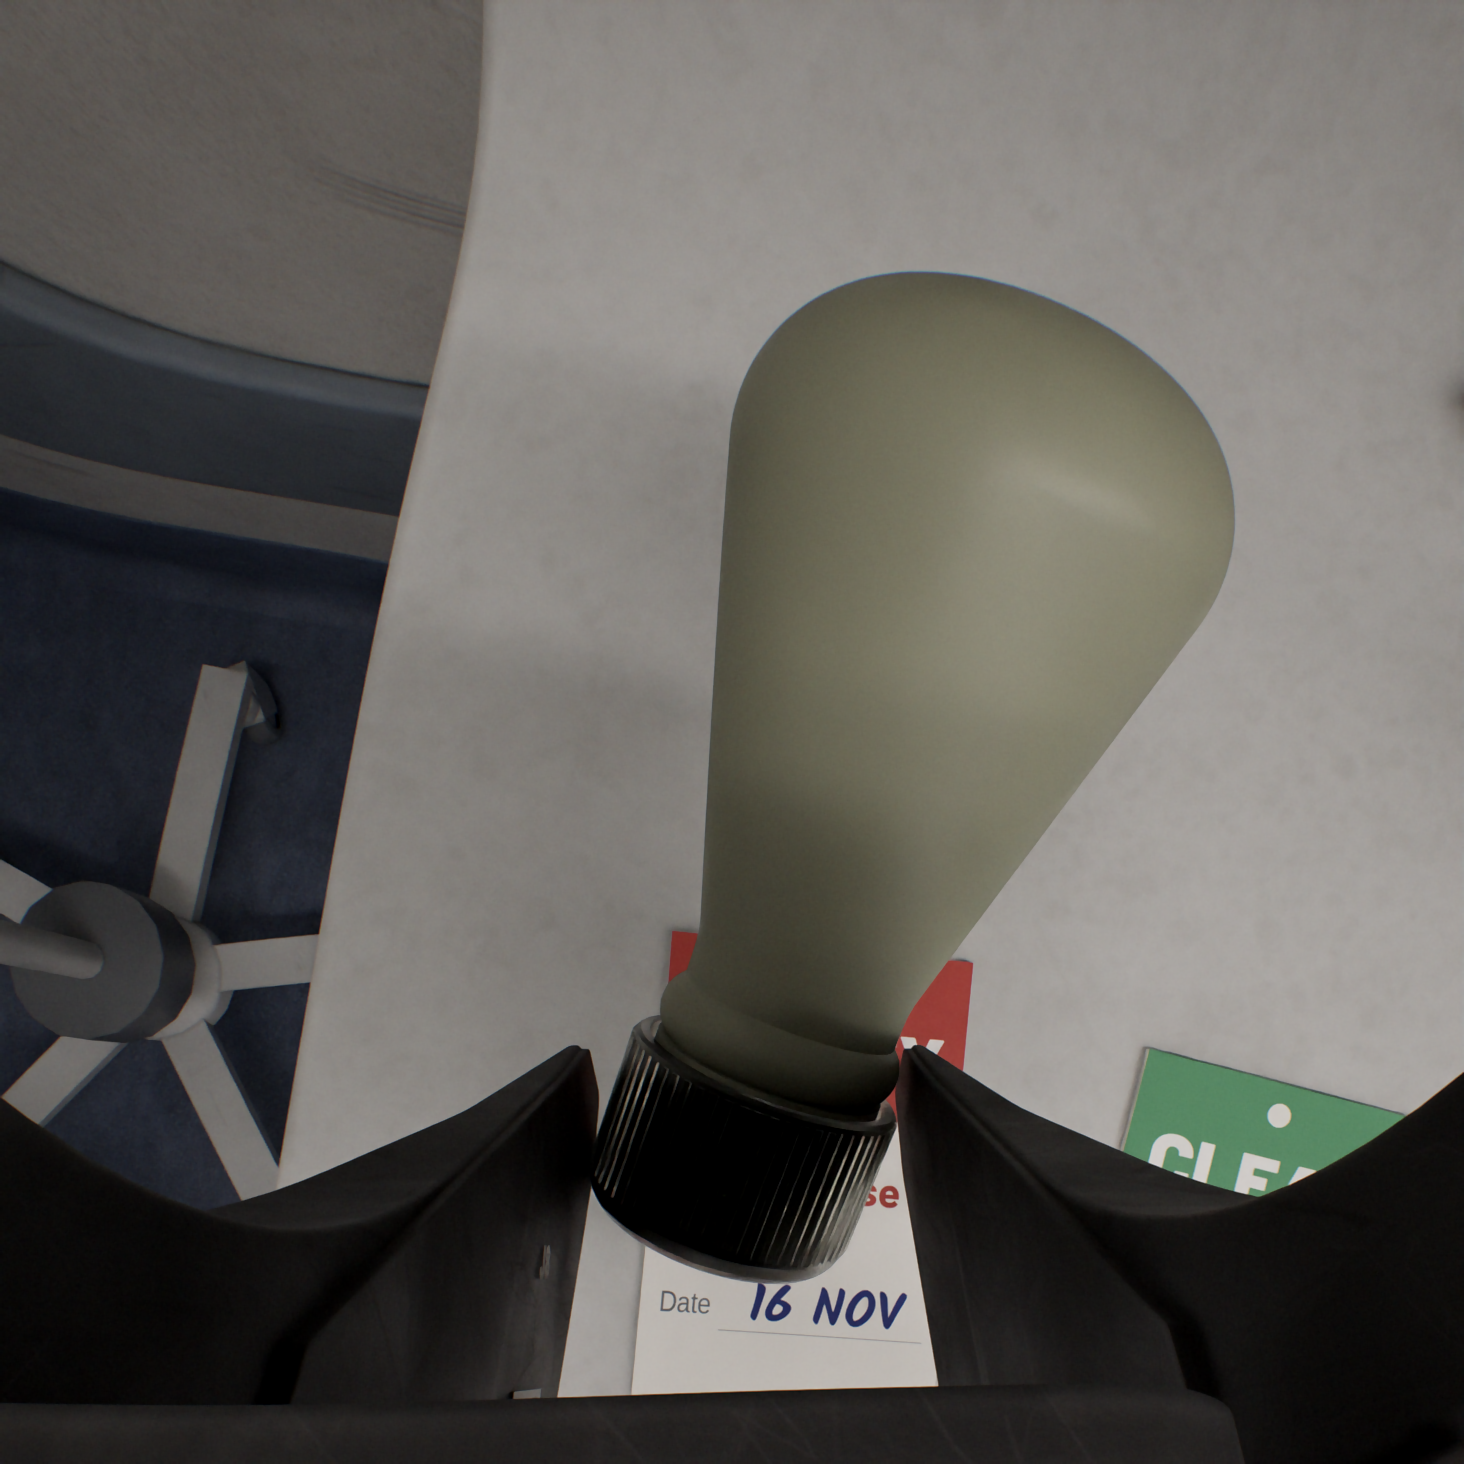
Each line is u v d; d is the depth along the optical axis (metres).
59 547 1.015
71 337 0.663
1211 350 0.221
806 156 0.211
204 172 0.551
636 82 0.208
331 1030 0.207
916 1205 0.141
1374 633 0.226
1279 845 0.225
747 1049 0.126
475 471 0.207
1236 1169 0.224
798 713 0.113
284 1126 1.067
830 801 0.115
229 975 0.930
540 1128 0.114
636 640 0.211
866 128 0.213
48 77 0.542
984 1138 0.103
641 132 0.208
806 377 0.103
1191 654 0.222
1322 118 0.222
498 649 0.208
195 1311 0.050
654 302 0.209
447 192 0.522
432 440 0.206
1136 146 0.218
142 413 0.724
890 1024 0.133
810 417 0.103
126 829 1.043
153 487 0.878
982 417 0.097
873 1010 0.129
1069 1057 0.222
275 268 0.597
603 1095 0.212
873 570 0.105
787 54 0.211
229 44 0.491
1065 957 0.221
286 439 0.730
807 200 0.212
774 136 0.211
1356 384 0.225
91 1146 1.048
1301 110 0.222
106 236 0.611
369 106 0.491
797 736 0.114
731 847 0.124
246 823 1.055
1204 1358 0.061
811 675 0.111
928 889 0.121
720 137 0.210
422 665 0.207
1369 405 0.225
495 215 0.205
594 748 0.210
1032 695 0.110
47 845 1.036
